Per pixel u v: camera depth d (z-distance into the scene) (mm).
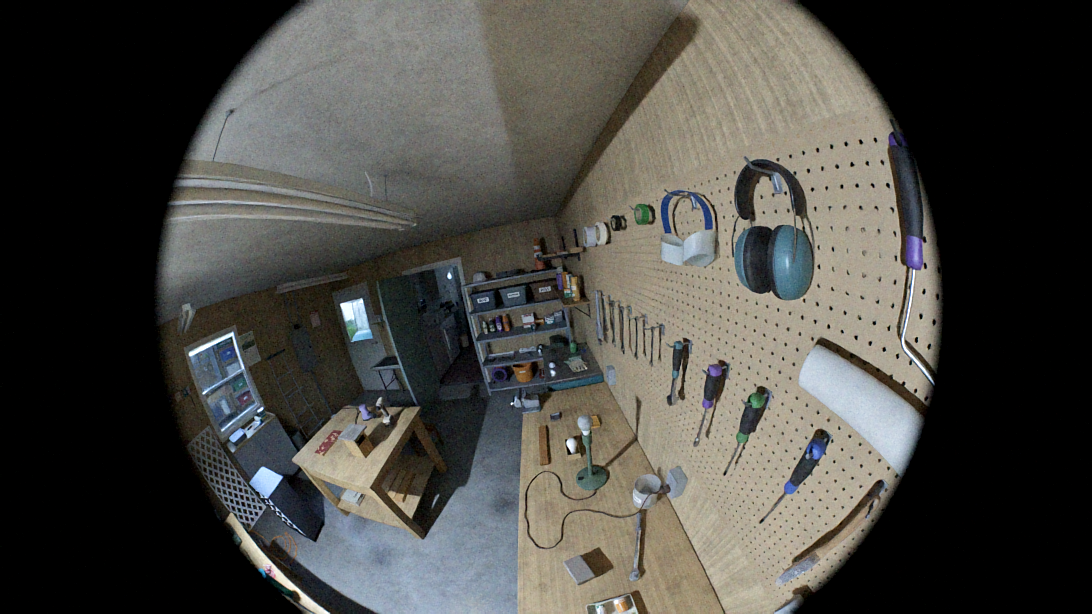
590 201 1336
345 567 501
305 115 234
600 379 1858
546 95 557
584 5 193
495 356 3578
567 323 3265
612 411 1411
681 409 613
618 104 628
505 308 3172
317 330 2852
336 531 836
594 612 276
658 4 154
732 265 358
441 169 974
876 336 74
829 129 74
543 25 256
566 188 1840
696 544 422
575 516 731
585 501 803
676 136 425
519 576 459
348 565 540
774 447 239
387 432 1469
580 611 289
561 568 488
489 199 1778
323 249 1536
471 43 278
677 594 259
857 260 100
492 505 1540
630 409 1217
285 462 1171
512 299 3240
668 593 277
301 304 2527
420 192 1197
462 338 5715
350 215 634
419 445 2340
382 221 849
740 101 205
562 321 3556
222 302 883
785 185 190
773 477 218
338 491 1344
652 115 478
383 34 154
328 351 3046
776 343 265
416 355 3241
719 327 426
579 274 2214
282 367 1907
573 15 226
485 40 279
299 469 1370
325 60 126
